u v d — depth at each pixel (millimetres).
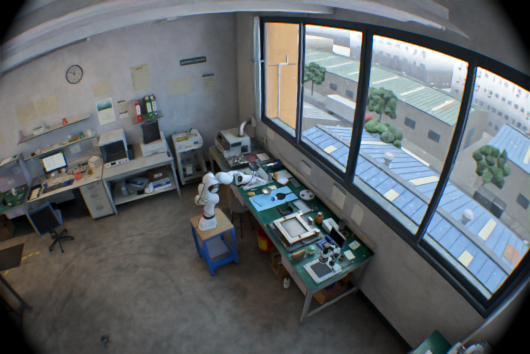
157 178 4385
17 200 2945
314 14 2261
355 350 2164
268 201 3091
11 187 3183
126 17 1366
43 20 167
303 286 2219
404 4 419
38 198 3047
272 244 3363
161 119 4288
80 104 3436
